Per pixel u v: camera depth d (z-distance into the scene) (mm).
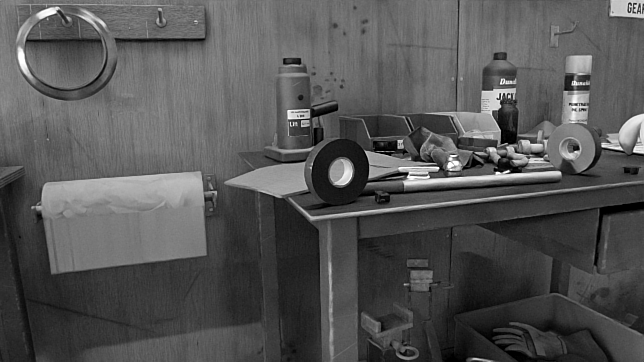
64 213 859
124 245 901
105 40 915
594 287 1552
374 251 1260
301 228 1183
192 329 1144
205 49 1032
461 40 1223
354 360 605
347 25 1121
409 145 832
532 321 1326
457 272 1359
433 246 1316
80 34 935
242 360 1201
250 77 1074
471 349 1164
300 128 921
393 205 558
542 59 1313
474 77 1255
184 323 1135
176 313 1124
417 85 1208
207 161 1080
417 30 1179
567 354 1119
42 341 1039
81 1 940
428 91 1221
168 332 1127
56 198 859
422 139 843
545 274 1469
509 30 1262
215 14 1025
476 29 1230
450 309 1377
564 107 1272
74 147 987
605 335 1187
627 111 1451
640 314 1656
